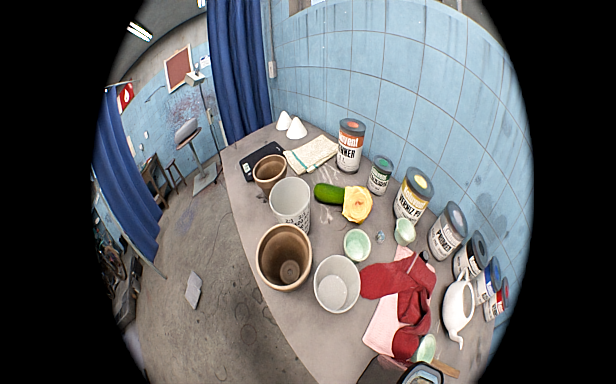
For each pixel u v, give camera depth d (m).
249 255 0.320
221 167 2.175
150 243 0.655
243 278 1.050
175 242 1.141
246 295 0.954
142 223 0.615
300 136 0.701
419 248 0.302
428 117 0.287
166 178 1.632
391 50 0.288
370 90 0.431
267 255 0.255
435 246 0.263
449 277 0.213
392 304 0.225
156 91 0.837
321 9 0.378
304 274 0.206
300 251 0.279
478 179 0.168
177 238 1.187
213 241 1.257
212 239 1.271
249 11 0.587
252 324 0.801
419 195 0.278
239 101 1.002
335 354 0.180
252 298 0.945
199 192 1.765
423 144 0.338
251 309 0.882
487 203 0.138
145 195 0.762
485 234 0.146
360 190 0.349
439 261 0.256
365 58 0.379
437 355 0.094
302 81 0.718
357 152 0.458
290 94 0.873
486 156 0.123
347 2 0.287
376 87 0.405
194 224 1.374
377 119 0.462
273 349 0.693
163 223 1.291
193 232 1.294
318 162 0.543
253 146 0.680
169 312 0.548
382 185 0.407
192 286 0.826
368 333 0.197
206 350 0.515
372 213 0.397
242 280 1.036
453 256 0.245
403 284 0.236
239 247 1.248
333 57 0.484
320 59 0.543
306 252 0.252
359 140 0.430
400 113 0.372
